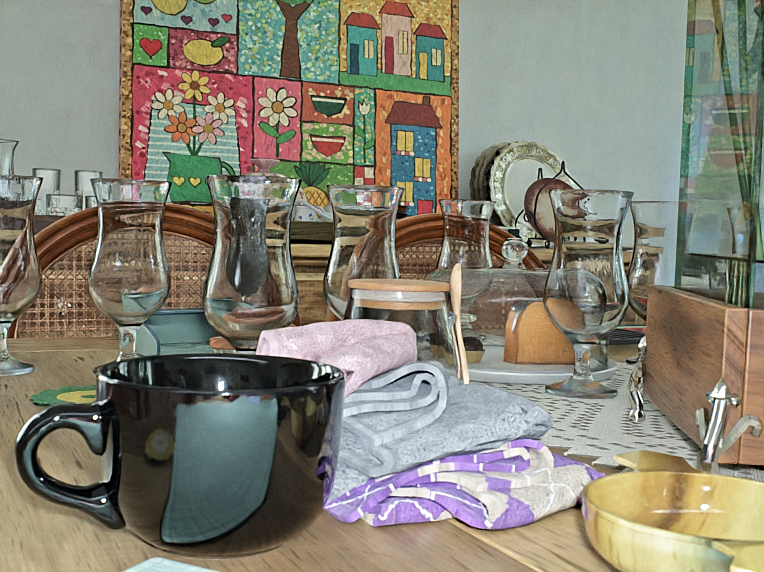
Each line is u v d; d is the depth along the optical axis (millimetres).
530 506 502
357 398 557
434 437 517
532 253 1604
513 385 957
